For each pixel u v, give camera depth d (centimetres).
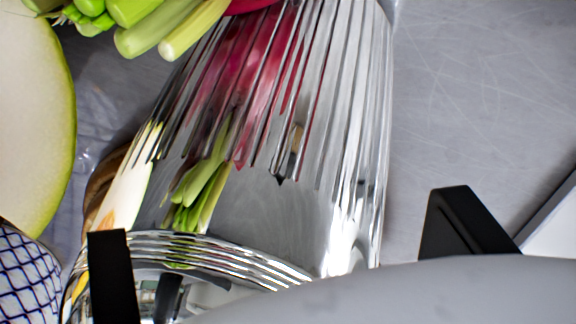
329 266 18.9
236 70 22.0
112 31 32.4
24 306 45.6
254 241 18.1
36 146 31.1
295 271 18.2
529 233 35.9
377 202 22.2
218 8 18.1
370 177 22.0
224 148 19.8
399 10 28.2
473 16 27.6
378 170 22.8
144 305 17.1
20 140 30.6
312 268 18.5
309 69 22.4
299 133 20.6
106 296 6.4
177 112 21.5
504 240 7.4
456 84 30.6
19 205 31.6
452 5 27.5
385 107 24.6
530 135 31.9
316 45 23.2
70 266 52.1
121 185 20.5
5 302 44.8
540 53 28.2
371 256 21.1
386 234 40.3
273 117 20.7
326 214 19.6
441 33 28.7
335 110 21.9
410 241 40.3
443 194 8.1
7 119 30.0
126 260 6.9
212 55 23.1
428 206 8.4
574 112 30.2
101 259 6.9
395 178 36.3
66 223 47.2
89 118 37.8
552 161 32.9
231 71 22.1
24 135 30.6
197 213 18.4
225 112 20.8
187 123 20.8
